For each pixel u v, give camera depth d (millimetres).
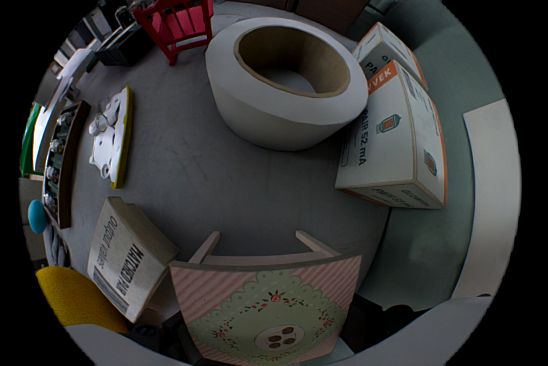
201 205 102
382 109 75
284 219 112
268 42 87
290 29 74
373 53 78
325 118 69
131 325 70
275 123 71
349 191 111
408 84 56
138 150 95
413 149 50
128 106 85
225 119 99
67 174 61
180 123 103
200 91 107
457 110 54
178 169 101
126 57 72
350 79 75
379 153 75
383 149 72
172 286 92
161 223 95
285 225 112
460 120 52
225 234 104
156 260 63
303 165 117
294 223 113
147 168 96
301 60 106
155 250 68
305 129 73
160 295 88
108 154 81
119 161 81
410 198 70
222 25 115
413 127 51
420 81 68
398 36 132
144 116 96
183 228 99
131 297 54
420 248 82
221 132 108
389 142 68
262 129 81
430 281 55
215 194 105
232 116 84
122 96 83
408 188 57
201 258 54
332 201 120
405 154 55
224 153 108
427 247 75
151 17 61
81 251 66
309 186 117
